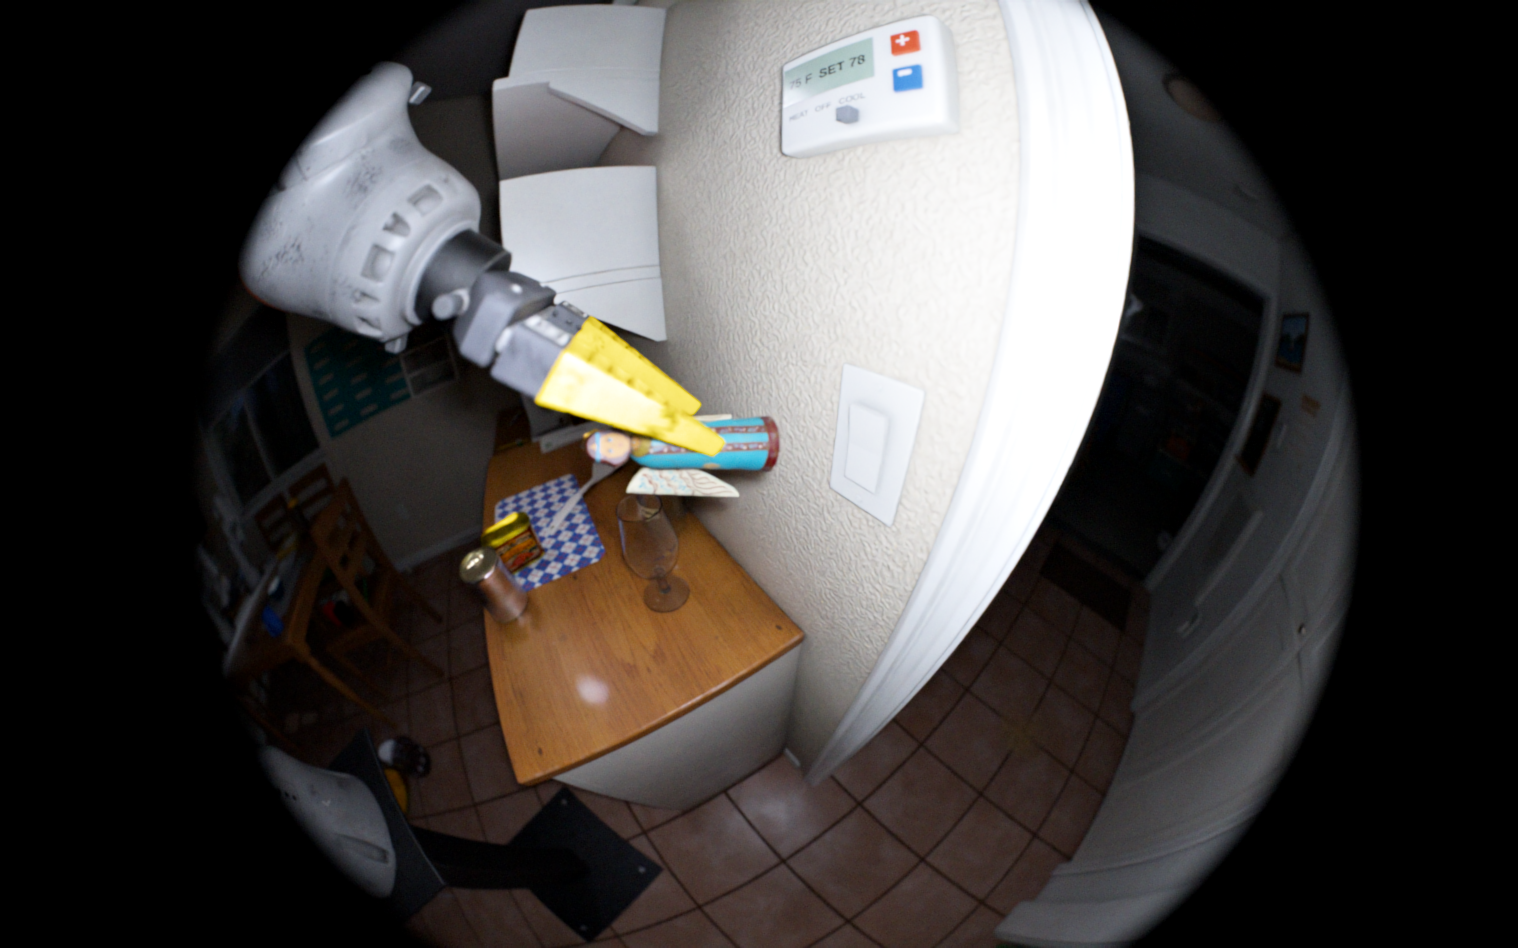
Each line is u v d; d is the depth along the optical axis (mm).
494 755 796
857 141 137
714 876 602
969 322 158
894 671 309
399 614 1171
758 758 837
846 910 491
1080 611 1368
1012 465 159
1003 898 390
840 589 357
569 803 727
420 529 1480
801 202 206
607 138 406
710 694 389
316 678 567
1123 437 2919
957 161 113
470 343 97
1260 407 501
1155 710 669
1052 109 53
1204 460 2010
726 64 166
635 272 412
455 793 592
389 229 54
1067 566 1636
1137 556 1631
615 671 399
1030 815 641
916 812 766
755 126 194
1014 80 57
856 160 156
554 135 324
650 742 379
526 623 441
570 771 303
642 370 213
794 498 366
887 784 868
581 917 363
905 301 184
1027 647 1256
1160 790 313
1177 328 2034
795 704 649
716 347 384
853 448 257
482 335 97
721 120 215
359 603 637
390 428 1150
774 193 220
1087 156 59
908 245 164
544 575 523
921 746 972
